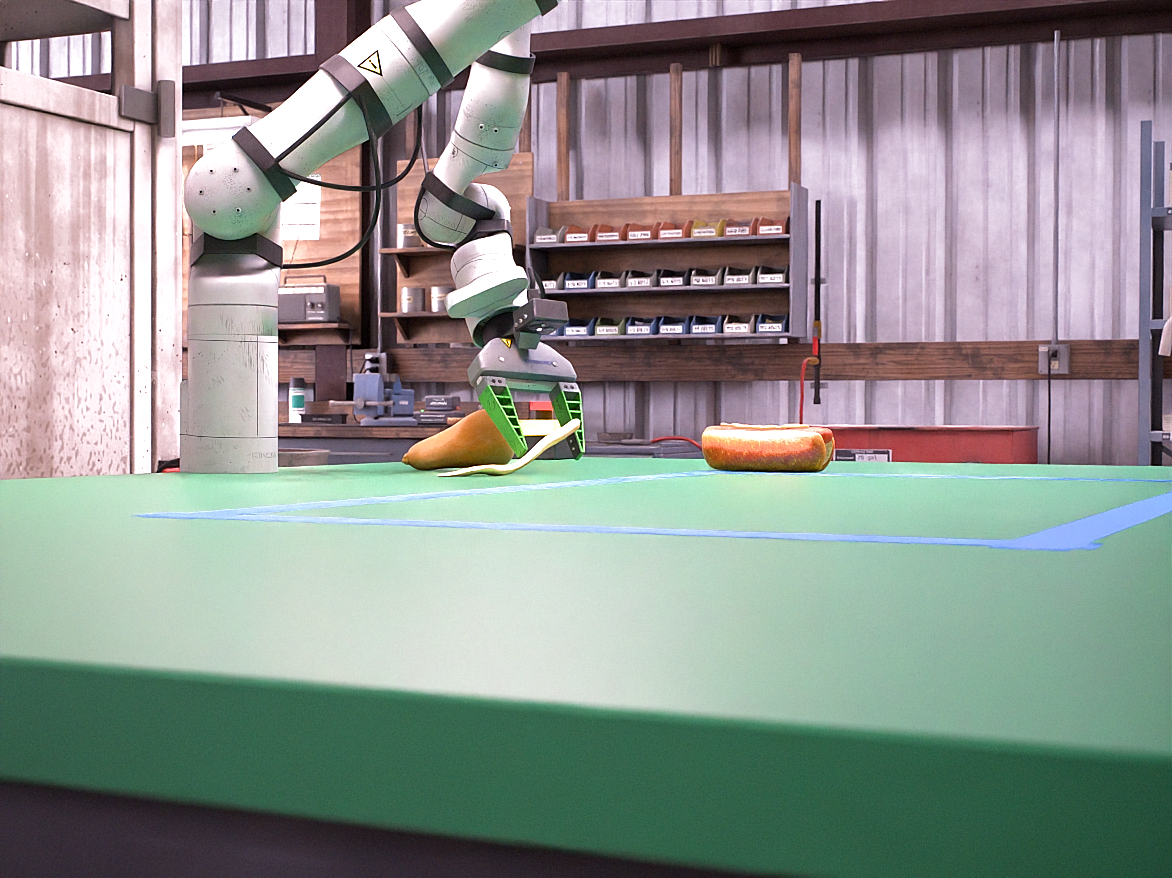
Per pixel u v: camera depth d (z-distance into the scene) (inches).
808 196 262.38
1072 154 246.87
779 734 13.71
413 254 277.46
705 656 17.44
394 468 76.25
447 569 27.04
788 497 50.96
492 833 14.84
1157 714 14.15
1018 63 249.68
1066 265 247.45
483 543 32.48
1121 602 22.64
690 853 14.05
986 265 251.99
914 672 16.41
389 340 291.79
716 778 13.95
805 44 262.10
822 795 13.56
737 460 73.50
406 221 280.42
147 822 16.96
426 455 73.05
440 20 68.57
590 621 20.34
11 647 17.91
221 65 295.28
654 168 272.32
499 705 14.80
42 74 321.11
